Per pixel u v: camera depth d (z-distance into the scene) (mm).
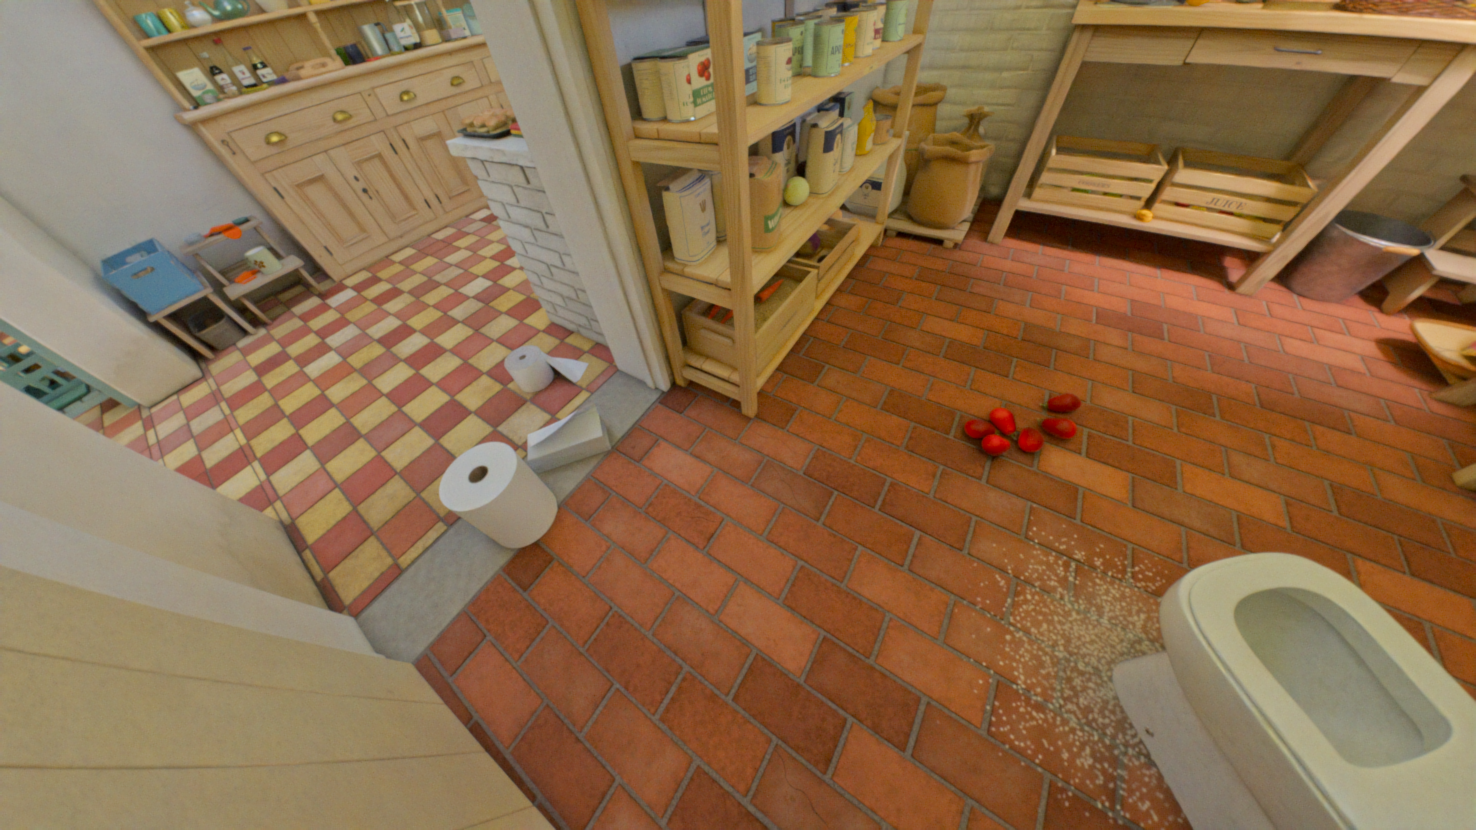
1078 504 1018
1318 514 924
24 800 236
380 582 1057
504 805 659
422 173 2520
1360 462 997
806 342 1541
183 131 1820
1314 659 574
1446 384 1120
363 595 1036
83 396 1591
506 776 747
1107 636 819
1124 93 1637
